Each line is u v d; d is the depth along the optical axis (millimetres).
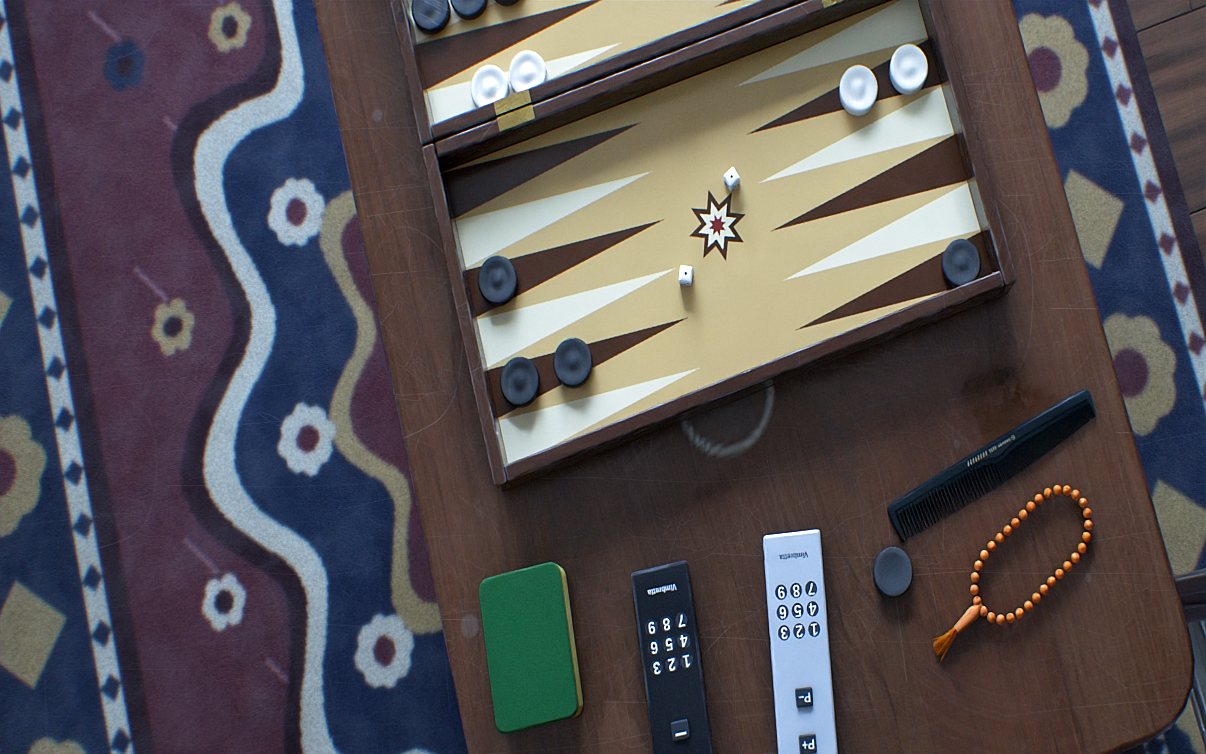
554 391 964
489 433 934
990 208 954
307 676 1388
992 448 958
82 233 1455
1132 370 1429
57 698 1386
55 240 1454
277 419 1426
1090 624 945
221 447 1422
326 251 1451
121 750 1379
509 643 911
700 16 1002
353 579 1402
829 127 990
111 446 1422
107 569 1404
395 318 978
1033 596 941
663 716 919
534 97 967
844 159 987
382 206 990
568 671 908
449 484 961
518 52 999
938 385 969
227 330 1439
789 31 987
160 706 1384
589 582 951
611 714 938
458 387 971
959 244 968
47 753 1379
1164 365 1429
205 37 1485
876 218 980
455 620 948
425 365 973
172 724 1382
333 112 1472
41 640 1395
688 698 921
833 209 981
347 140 997
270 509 1412
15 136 1470
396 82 1003
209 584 1402
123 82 1478
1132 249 1447
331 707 1384
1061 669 941
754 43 983
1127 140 1466
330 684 1387
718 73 996
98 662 1391
